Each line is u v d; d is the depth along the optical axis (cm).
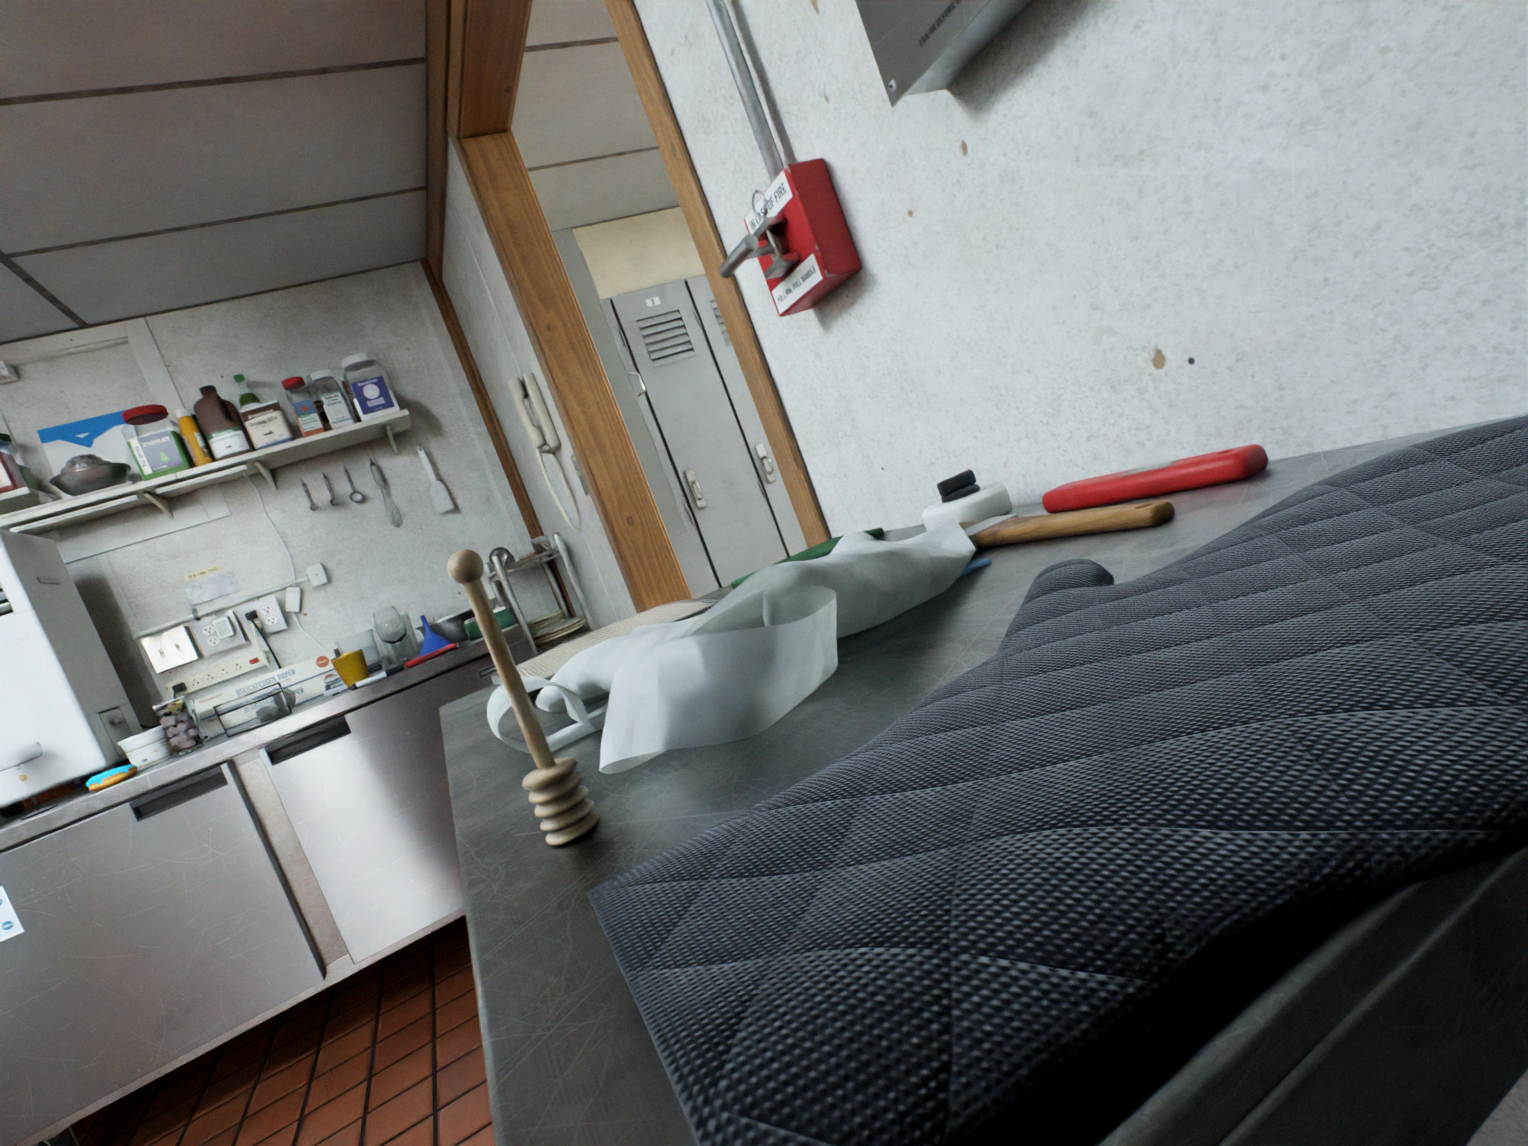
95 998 185.8
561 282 202.0
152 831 191.8
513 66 175.1
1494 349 38.8
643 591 205.2
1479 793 12.1
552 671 66.8
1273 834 12.6
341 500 278.8
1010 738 19.2
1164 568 29.5
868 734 27.5
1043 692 21.2
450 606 290.6
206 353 265.9
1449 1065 12.5
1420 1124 12.1
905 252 72.3
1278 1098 11.0
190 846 194.5
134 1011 188.4
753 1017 12.2
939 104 62.7
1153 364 54.8
